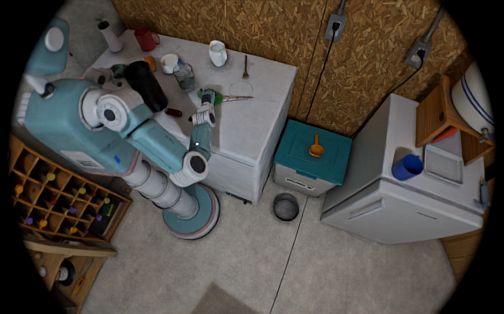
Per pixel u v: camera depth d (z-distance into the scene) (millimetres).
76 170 1295
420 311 1208
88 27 1038
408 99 911
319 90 1163
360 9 723
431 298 1237
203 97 747
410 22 680
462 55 670
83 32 1022
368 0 683
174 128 849
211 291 1323
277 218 1510
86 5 961
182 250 1433
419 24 670
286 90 924
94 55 1148
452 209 700
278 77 955
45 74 358
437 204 711
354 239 1442
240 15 939
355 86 1044
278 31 944
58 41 334
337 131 1412
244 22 965
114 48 1039
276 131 1008
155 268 1382
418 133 810
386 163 780
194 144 608
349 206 1000
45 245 837
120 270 1372
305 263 1387
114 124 440
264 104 892
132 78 778
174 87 942
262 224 1501
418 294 1261
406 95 959
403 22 693
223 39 1100
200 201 1425
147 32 977
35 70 318
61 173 997
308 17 833
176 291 1322
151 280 1349
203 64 1000
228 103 897
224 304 1289
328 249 1420
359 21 764
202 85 943
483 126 563
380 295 1280
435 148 785
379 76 938
